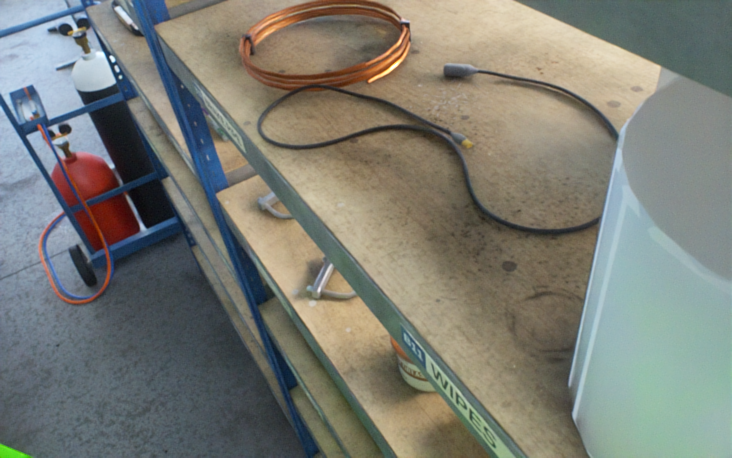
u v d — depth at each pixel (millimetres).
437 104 691
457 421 778
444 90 710
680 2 159
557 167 589
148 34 987
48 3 5352
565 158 597
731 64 155
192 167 1268
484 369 439
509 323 465
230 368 2356
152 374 2378
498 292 488
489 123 653
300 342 1317
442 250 528
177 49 870
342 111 704
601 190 559
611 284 300
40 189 3354
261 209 1117
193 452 2122
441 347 457
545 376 430
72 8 2072
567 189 565
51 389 2384
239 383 2302
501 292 488
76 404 2320
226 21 918
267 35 859
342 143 659
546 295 480
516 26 801
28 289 2800
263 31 842
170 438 2171
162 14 940
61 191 2577
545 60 732
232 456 2094
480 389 428
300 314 934
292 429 2140
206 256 2068
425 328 471
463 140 623
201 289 2673
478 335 461
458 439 761
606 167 580
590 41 751
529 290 486
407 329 484
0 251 3017
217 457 2098
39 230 3099
